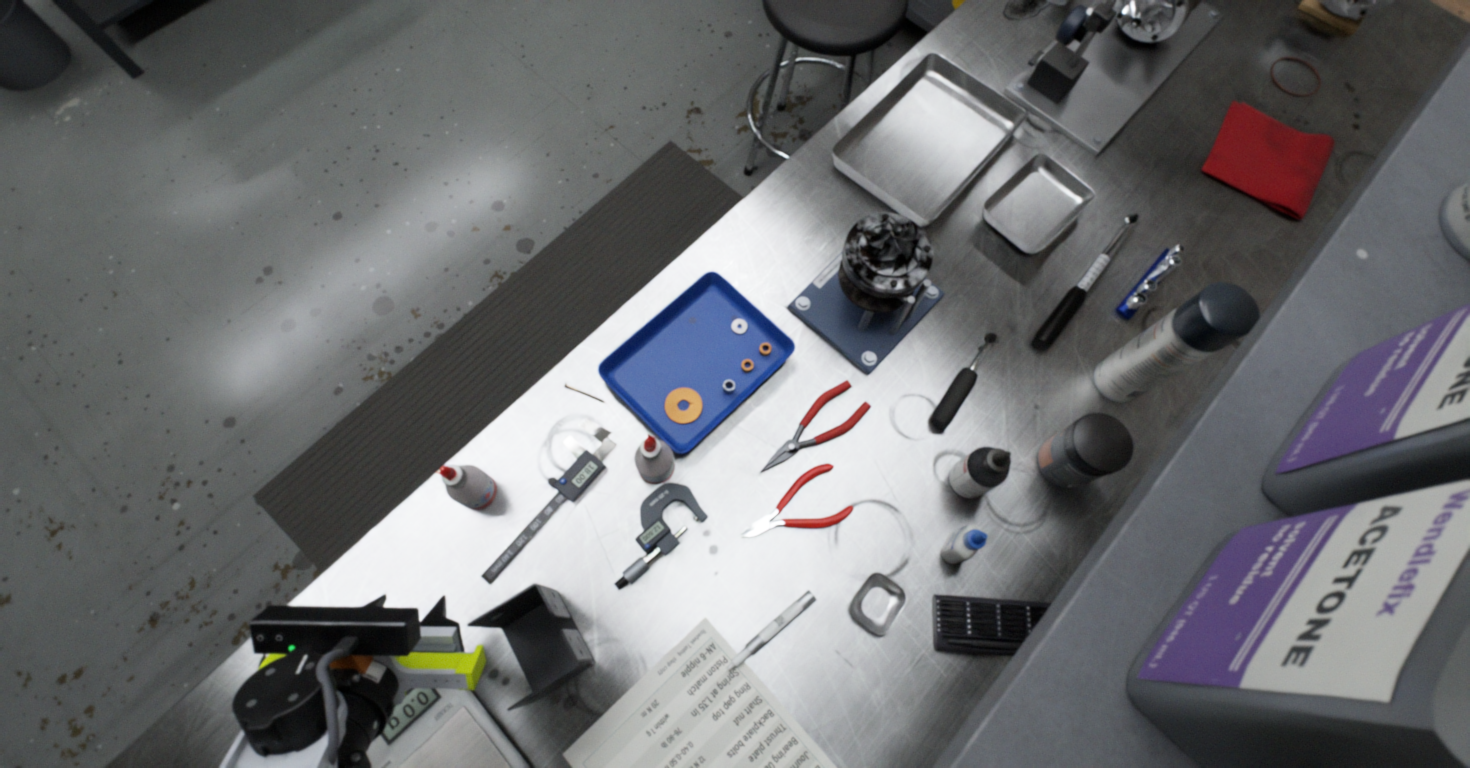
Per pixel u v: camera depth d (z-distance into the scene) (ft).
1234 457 1.293
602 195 7.037
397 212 6.883
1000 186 3.478
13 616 5.499
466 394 6.246
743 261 3.409
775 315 3.314
